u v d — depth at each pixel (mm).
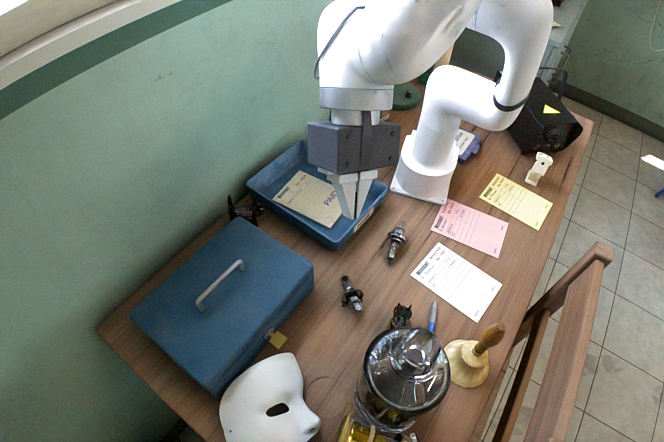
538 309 791
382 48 301
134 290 683
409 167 783
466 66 1366
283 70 738
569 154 953
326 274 705
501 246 758
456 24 326
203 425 536
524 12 426
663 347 1397
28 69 362
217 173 725
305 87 831
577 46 2254
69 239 512
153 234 658
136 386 834
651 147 2227
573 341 541
